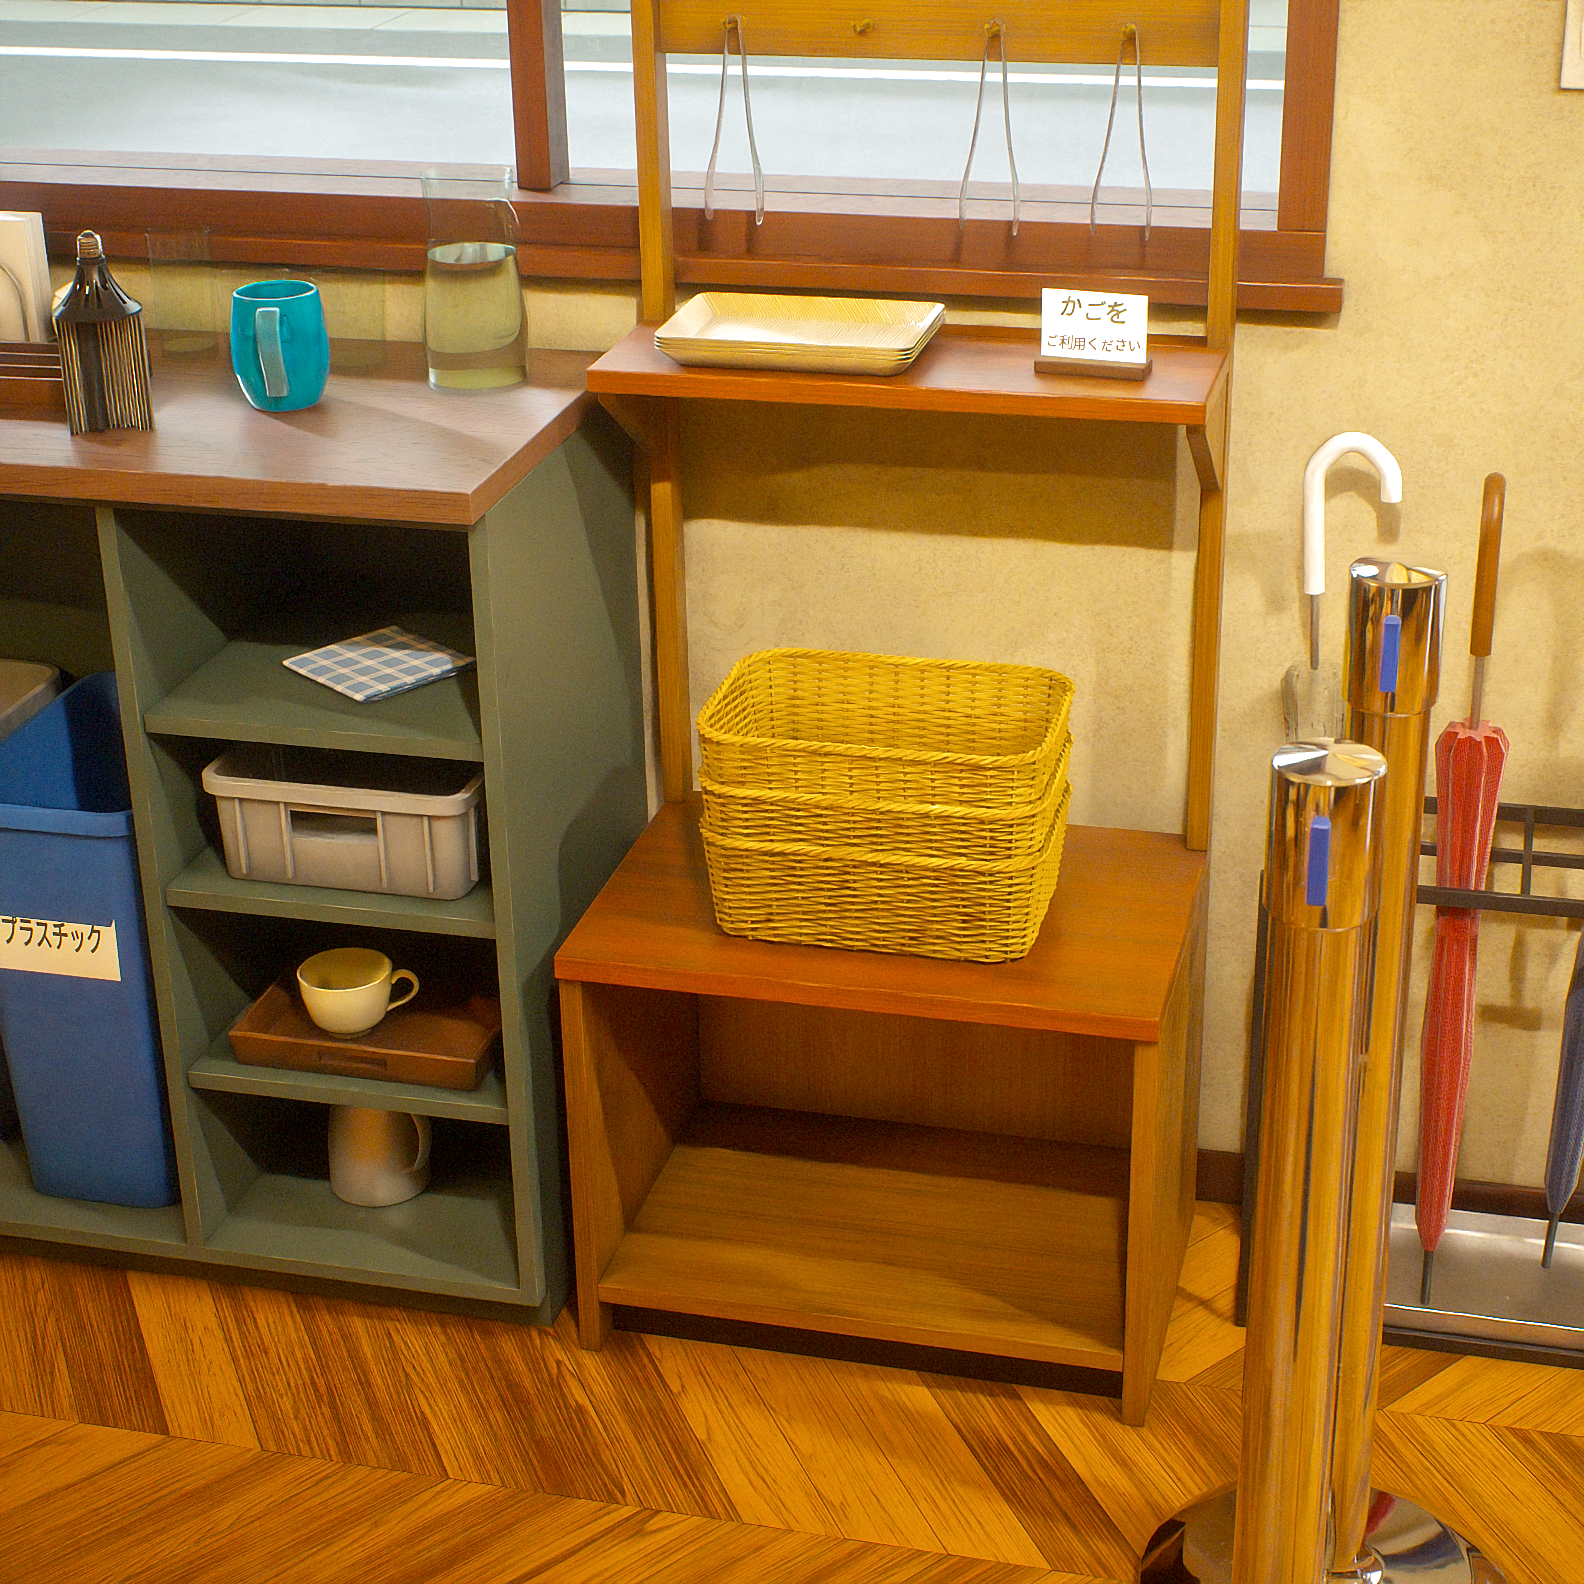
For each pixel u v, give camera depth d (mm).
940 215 2701
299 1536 2577
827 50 2602
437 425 2611
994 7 2549
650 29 2619
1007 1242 2845
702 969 2608
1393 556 2100
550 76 2805
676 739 2912
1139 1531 2561
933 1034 3007
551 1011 2769
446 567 2963
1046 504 2790
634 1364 2806
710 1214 2903
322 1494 2631
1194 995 2812
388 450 2544
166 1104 2907
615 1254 2840
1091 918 2686
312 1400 2763
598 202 2781
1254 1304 1925
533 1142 2750
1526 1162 2949
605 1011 2739
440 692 2690
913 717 2743
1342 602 2754
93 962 2823
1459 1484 2612
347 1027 2829
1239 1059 2984
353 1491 2634
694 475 2871
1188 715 2842
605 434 2777
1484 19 2506
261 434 2596
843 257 2729
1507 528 2684
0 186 2929
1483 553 2472
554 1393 2765
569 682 2735
